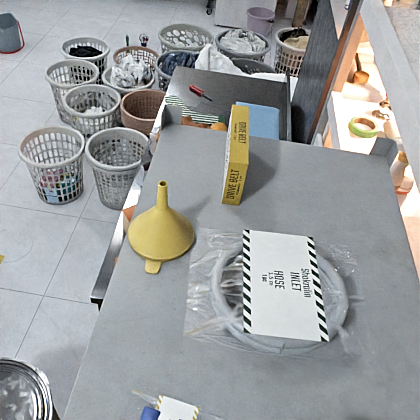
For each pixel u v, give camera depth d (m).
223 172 0.764
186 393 0.490
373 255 0.658
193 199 0.710
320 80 1.832
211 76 2.611
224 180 0.710
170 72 3.275
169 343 0.530
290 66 3.908
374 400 0.502
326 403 0.495
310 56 2.184
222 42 3.661
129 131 2.859
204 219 0.680
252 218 0.691
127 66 3.440
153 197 0.705
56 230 2.759
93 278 2.531
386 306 0.595
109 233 2.779
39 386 1.461
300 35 3.962
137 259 0.615
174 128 0.843
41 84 3.938
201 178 0.747
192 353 0.524
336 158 0.820
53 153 2.988
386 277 0.630
